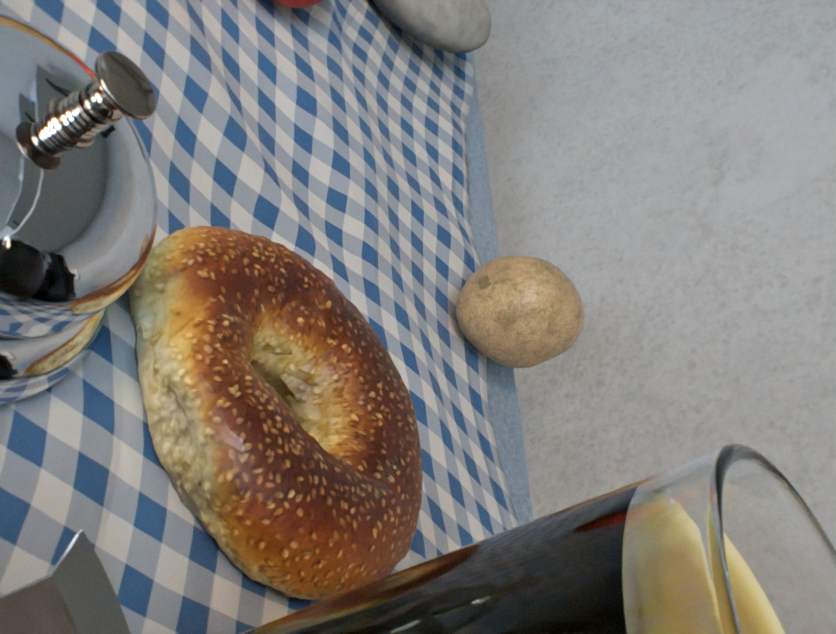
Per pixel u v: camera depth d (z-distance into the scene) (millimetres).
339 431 283
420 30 491
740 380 502
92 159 206
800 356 490
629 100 646
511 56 742
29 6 279
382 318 368
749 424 488
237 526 245
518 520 405
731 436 490
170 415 249
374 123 439
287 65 393
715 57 621
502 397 441
